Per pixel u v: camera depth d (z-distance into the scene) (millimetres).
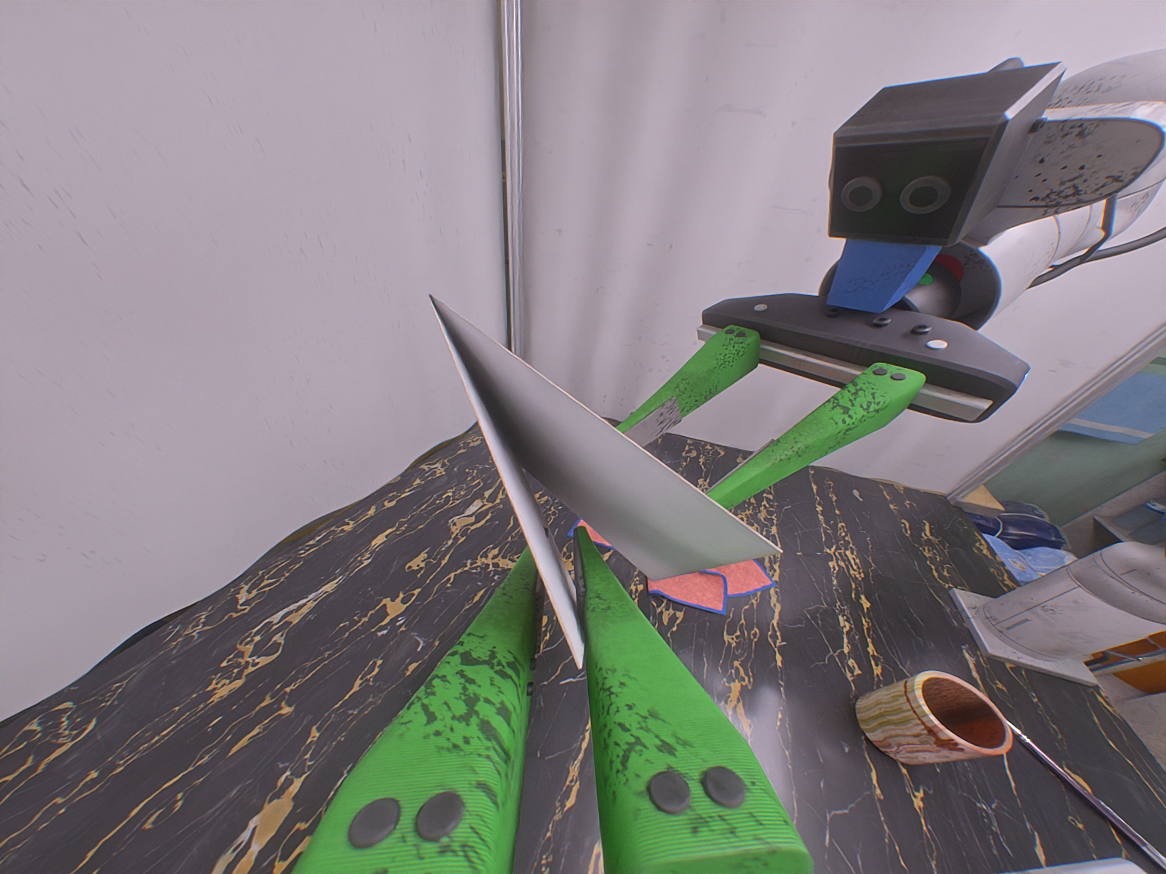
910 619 508
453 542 537
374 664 385
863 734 379
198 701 342
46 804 277
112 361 300
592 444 90
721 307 185
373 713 349
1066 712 421
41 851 258
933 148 99
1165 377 1027
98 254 275
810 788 336
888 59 445
